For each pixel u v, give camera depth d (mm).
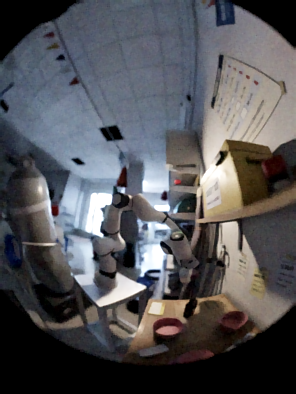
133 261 2298
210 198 396
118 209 688
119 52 872
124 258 2292
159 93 1621
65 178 4632
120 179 3069
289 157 159
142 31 556
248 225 371
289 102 93
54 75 876
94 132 2548
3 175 2056
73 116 1964
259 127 290
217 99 626
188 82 1315
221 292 354
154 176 4943
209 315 165
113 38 613
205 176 467
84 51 691
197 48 579
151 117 2153
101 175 5215
